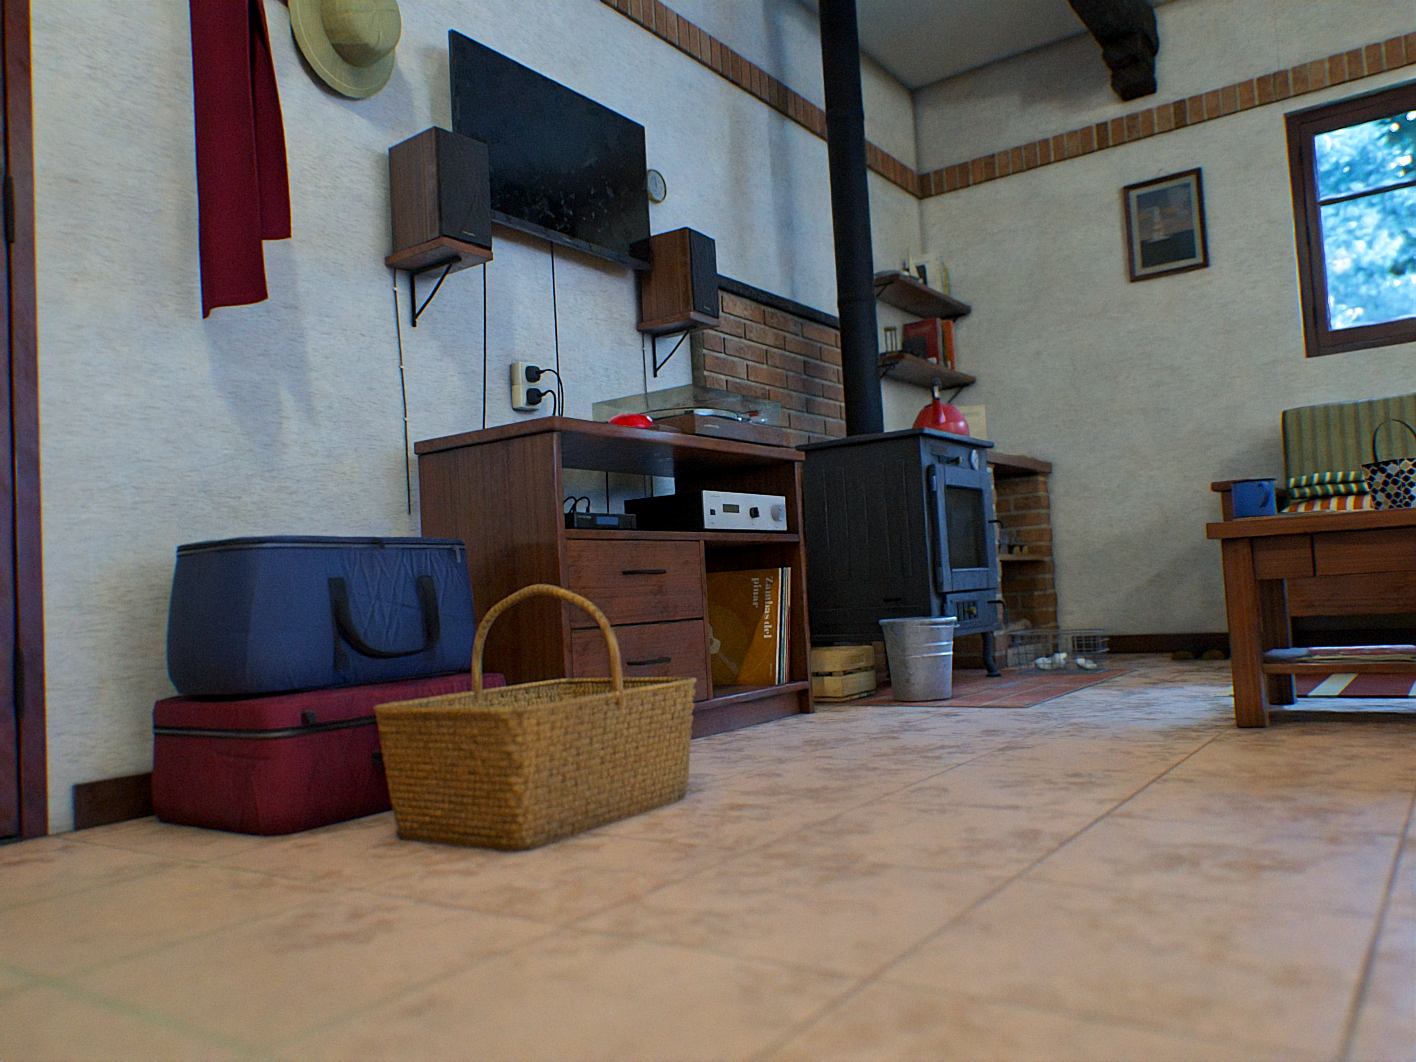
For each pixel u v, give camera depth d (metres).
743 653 2.969
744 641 2.975
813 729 2.637
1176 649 4.360
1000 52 4.751
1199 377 4.335
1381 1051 0.751
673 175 3.453
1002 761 2.024
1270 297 4.192
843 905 1.166
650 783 1.740
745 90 3.840
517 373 2.780
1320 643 4.069
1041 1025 0.826
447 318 2.636
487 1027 0.884
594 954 1.051
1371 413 3.794
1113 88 4.392
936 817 1.575
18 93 1.876
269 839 1.689
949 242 4.954
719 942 1.066
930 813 1.605
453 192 2.410
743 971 0.981
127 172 2.024
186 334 2.093
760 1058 0.796
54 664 1.855
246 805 1.722
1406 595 3.191
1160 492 4.415
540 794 1.523
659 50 3.445
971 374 4.885
